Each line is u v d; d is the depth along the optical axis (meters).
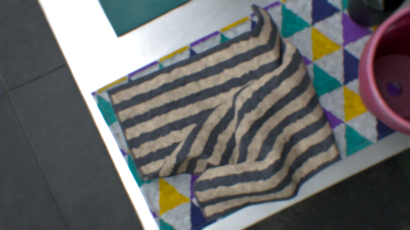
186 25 0.647
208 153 0.590
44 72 1.561
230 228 0.615
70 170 1.523
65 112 1.545
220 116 0.606
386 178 1.499
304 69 0.594
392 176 1.500
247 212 0.617
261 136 0.587
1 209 1.513
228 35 0.640
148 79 0.631
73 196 1.513
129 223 1.500
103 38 0.647
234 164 0.611
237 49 0.615
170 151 0.619
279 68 0.574
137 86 0.630
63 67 1.562
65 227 1.503
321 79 0.630
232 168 0.584
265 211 0.616
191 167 0.609
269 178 0.574
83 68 0.643
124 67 0.642
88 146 1.530
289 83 0.578
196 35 0.645
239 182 0.581
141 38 0.646
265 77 0.580
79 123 1.540
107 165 1.522
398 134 0.624
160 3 0.647
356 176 1.502
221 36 0.640
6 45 1.574
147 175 0.606
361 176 1.502
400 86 0.618
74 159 1.527
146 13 0.646
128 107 0.622
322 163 0.610
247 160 0.604
